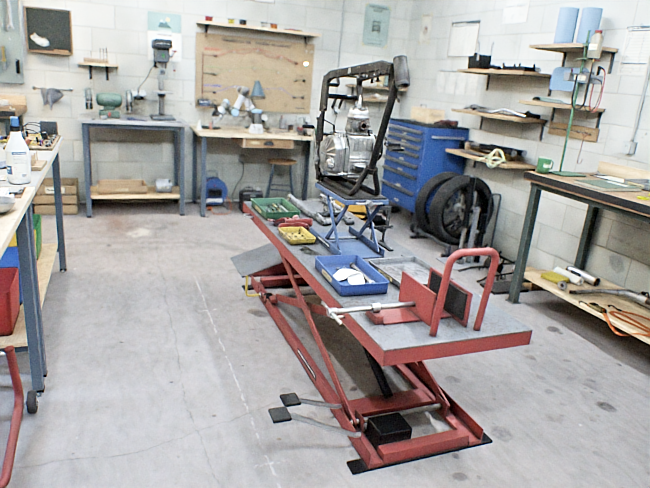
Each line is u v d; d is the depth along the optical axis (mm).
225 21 4949
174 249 3943
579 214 3672
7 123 4030
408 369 2508
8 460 1715
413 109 5084
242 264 3698
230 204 5179
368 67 2159
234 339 2709
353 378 2449
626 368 2743
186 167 5245
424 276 2251
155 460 1833
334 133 2392
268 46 5145
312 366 2370
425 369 2337
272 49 5168
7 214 1593
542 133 3950
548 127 3795
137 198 5163
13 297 2230
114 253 3757
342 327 2941
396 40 5640
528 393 2442
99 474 1746
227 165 5392
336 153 2353
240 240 4281
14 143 1918
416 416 2206
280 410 1766
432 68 5276
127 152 4994
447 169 4764
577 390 2499
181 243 4089
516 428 2178
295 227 2715
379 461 1881
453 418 2163
